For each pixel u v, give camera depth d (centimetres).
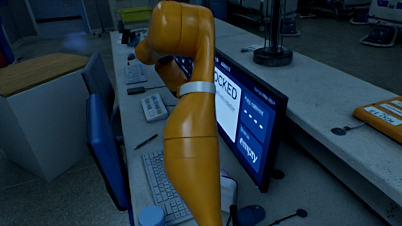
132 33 269.5
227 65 87.6
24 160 208.4
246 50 117.9
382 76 355.3
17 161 220.1
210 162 38.5
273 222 80.8
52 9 850.9
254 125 74.7
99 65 164.7
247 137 79.8
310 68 96.8
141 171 103.6
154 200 89.2
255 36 142.0
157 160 106.8
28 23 620.0
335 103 72.6
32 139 184.8
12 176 211.5
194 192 37.0
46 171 199.7
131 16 376.4
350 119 65.1
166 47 42.2
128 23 376.6
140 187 96.1
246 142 80.9
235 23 709.7
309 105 72.3
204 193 37.1
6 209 182.0
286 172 99.7
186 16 41.0
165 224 72.9
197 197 37.0
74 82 203.6
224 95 93.1
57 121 198.4
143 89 169.9
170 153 38.7
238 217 79.5
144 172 103.0
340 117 66.2
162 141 120.8
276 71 95.6
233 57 112.0
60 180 205.1
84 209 179.2
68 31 712.1
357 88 80.4
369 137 58.3
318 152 94.6
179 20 40.5
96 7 653.8
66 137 208.2
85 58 225.4
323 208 84.6
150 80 186.6
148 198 91.3
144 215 70.8
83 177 206.9
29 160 201.7
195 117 38.8
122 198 98.7
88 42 593.8
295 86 83.6
